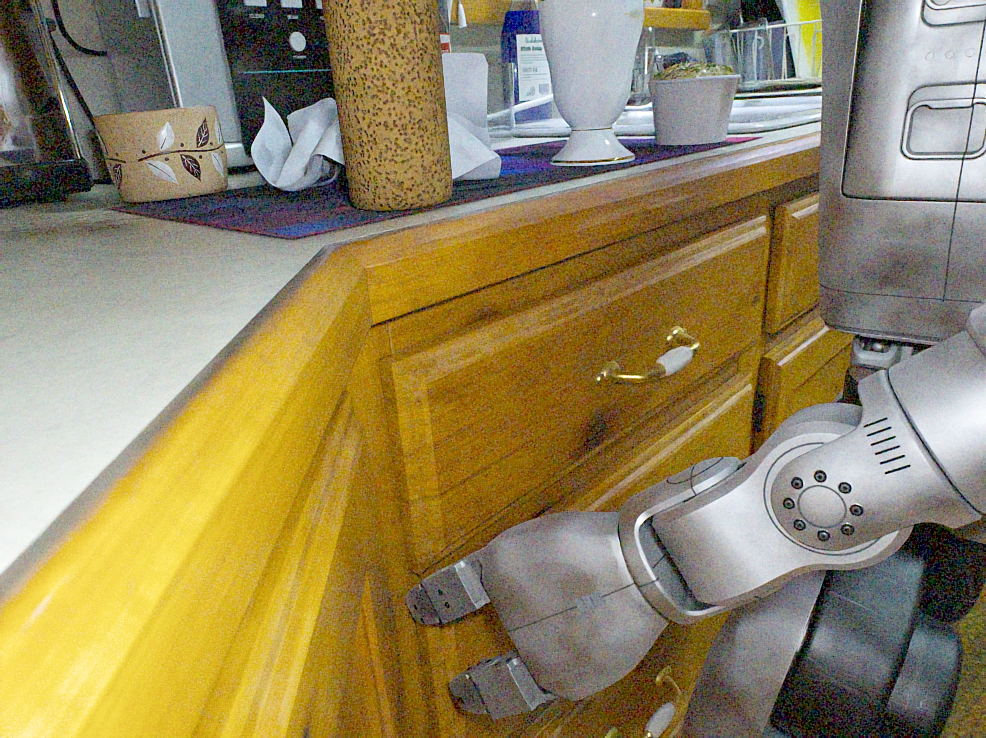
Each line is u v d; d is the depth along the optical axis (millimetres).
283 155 568
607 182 462
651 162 557
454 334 395
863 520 234
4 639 87
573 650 314
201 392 160
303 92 745
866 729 341
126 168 502
